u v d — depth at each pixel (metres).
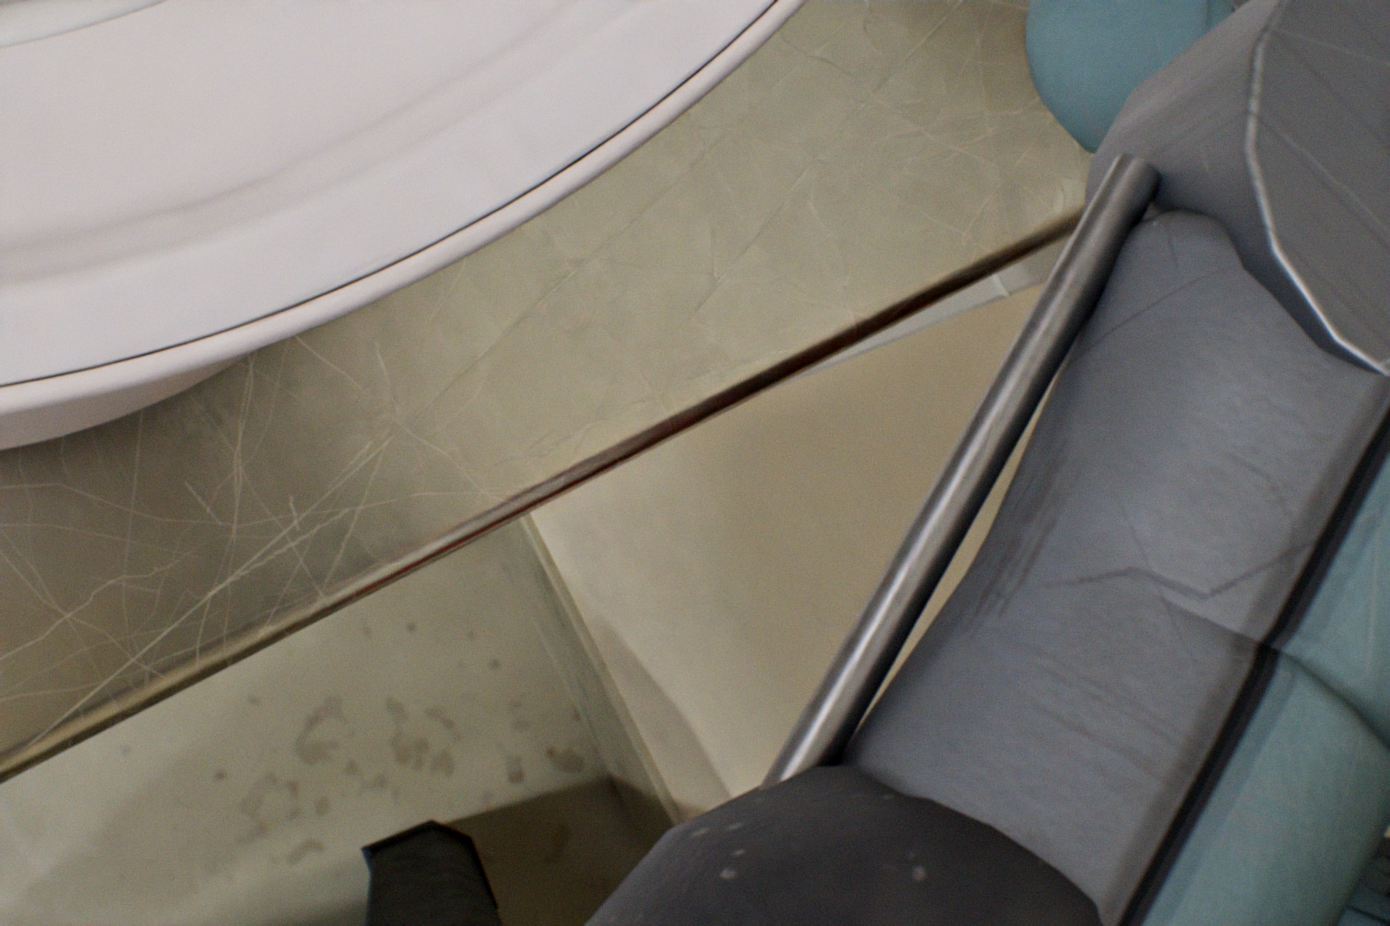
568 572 1.177
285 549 0.376
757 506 0.871
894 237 0.400
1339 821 0.100
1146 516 0.102
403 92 0.196
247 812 1.238
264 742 1.242
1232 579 0.101
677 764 1.156
